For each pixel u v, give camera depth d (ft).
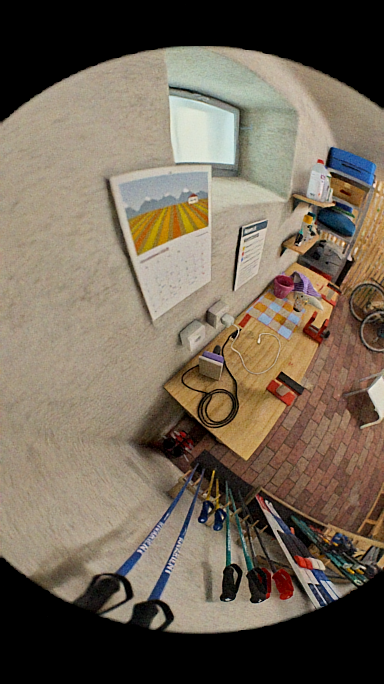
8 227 0.331
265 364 2.664
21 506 0.255
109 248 0.861
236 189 1.728
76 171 0.406
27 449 0.679
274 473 3.711
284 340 2.917
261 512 2.967
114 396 1.753
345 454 3.588
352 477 3.014
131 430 2.685
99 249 0.816
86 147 0.334
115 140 0.396
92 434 1.786
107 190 0.601
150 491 1.800
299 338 2.930
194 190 0.945
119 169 0.554
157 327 1.711
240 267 2.162
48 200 0.412
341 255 5.046
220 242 1.606
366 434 3.777
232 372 2.613
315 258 4.454
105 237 0.799
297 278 3.489
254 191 1.851
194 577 0.467
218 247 1.647
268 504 2.981
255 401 2.330
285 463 3.841
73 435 1.433
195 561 0.734
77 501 0.697
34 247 0.502
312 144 1.309
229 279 2.232
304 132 1.008
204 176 0.900
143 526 0.960
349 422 4.214
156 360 2.023
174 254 1.236
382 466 2.790
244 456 1.893
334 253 5.062
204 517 1.375
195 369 2.664
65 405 1.192
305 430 4.347
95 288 0.941
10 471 0.384
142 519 1.067
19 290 0.551
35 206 0.381
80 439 1.529
